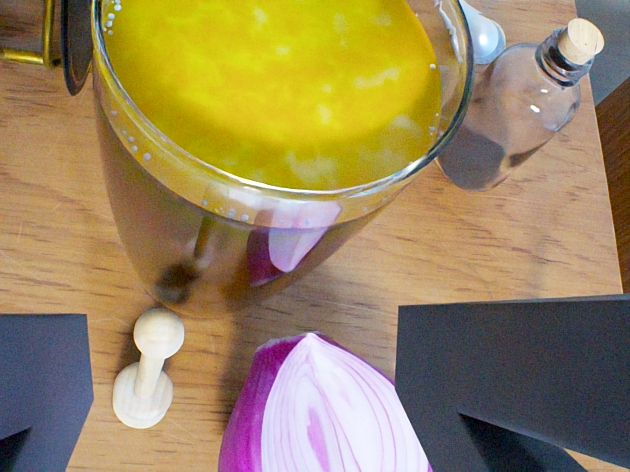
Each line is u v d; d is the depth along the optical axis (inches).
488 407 2.34
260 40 7.10
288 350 9.89
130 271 11.58
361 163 6.92
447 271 13.03
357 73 7.26
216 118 6.69
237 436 9.29
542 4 15.96
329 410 9.96
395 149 7.07
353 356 9.92
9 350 2.27
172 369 11.24
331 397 9.96
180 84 6.72
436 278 12.93
